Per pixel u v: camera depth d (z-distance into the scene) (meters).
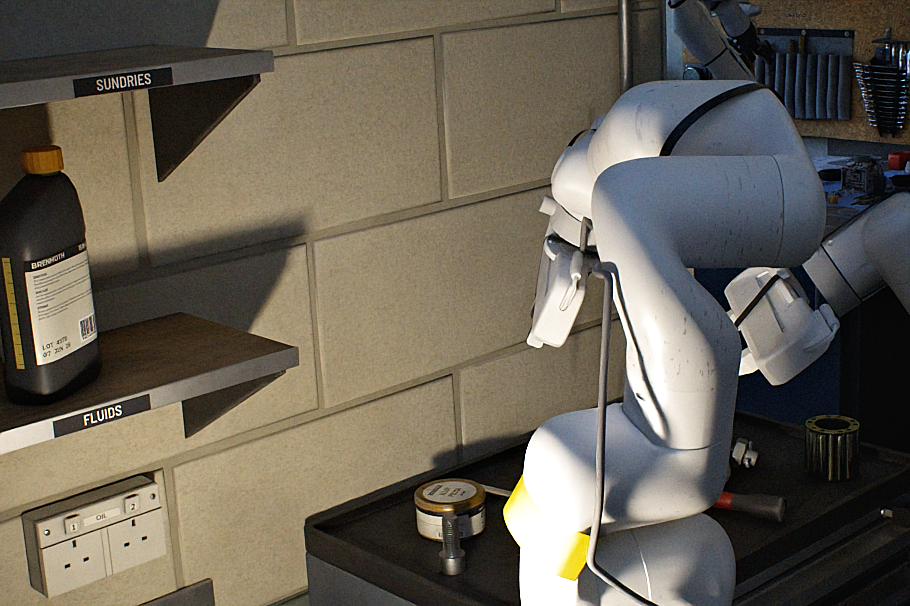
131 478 1.637
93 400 1.351
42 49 1.490
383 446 1.894
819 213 1.062
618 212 1.043
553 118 2.012
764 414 4.017
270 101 1.691
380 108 1.804
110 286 1.590
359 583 1.712
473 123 1.912
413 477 1.939
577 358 2.125
